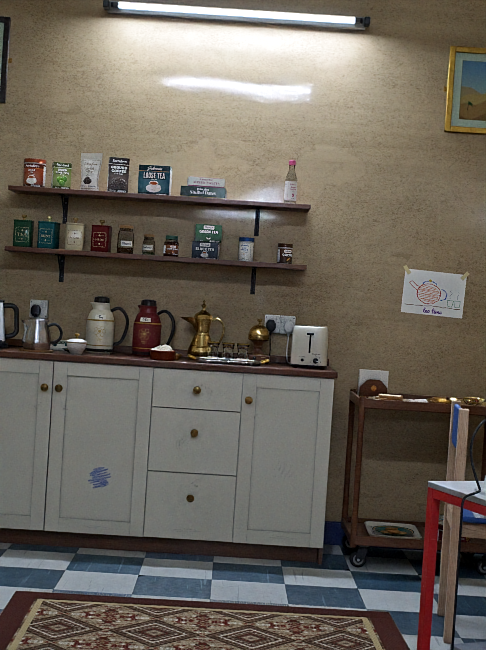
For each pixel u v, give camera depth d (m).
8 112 5.308
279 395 4.897
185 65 5.306
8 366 4.882
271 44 5.305
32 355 4.867
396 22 5.305
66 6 5.298
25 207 5.318
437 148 5.319
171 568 4.680
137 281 5.327
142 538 4.951
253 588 4.440
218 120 5.312
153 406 4.909
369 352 5.339
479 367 5.342
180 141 5.313
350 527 5.161
